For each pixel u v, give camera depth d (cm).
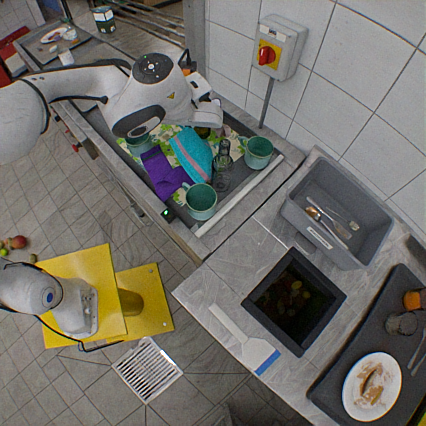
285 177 79.0
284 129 80.0
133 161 81.1
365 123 54.3
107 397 115.0
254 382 121.4
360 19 36.6
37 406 106.6
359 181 67.3
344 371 52.9
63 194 172.3
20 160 187.4
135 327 133.6
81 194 172.4
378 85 44.4
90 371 121.4
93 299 74.9
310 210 73.1
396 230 64.6
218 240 69.9
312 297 112.2
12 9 198.7
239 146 83.8
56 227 160.8
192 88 48.9
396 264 66.0
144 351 129.3
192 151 72.0
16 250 152.2
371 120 52.1
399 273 64.1
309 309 103.7
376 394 47.9
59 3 138.0
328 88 55.8
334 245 59.5
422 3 25.2
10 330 127.1
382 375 50.2
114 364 124.6
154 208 71.2
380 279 64.2
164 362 138.6
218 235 70.5
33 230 159.3
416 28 29.3
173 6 319.4
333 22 41.6
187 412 113.4
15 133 25.0
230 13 59.5
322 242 63.6
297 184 64.2
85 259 81.7
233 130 87.1
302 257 66.3
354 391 49.0
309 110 66.0
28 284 41.6
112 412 110.9
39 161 186.3
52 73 32.1
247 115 87.3
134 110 39.5
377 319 58.6
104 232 160.1
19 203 168.8
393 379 48.9
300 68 57.9
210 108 54.5
